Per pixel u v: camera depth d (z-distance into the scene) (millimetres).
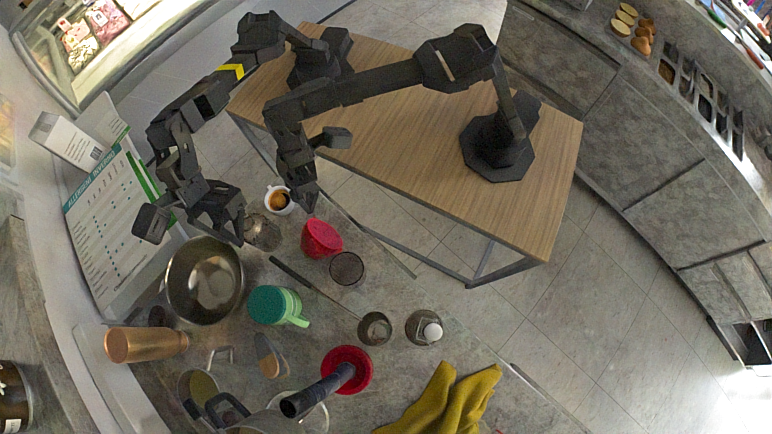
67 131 702
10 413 151
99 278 653
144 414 465
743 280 688
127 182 748
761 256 558
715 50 637
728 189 658
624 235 1389
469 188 760
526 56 1214
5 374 173
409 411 546
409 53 952
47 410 181
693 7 617
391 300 643
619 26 818
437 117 848
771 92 444
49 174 828
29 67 1033
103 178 771
